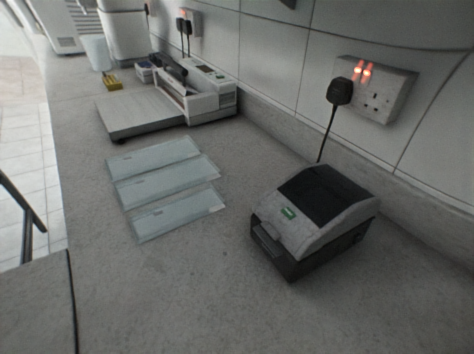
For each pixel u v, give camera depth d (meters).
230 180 0.662
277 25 0.680
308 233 0.395
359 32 0.504
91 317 0.410
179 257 0.491
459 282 0.456
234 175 0.677
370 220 0.462
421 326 0.402
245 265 0.476
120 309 0.419
